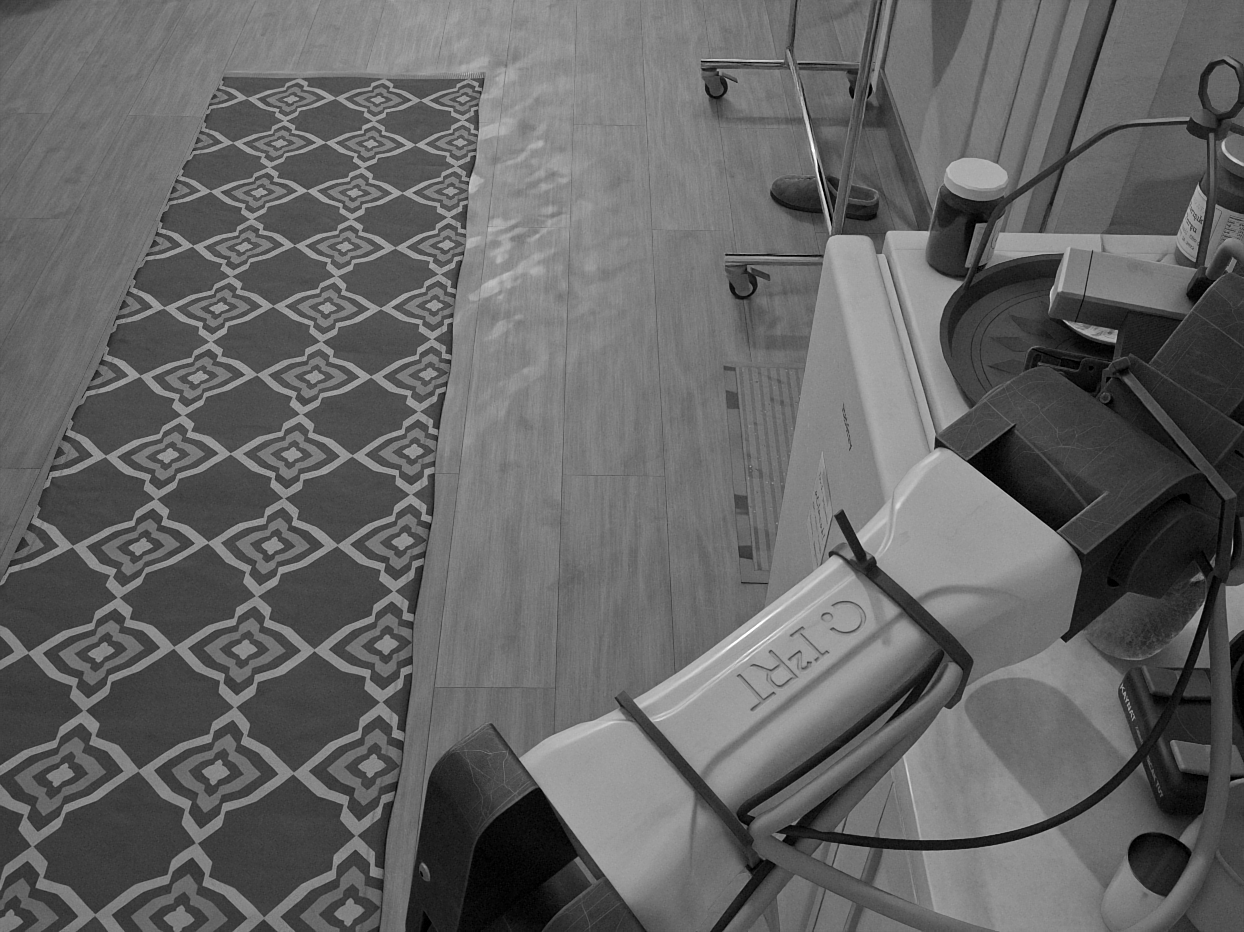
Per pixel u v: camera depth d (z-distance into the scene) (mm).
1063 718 874
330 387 2461
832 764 399
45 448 2321
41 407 2401
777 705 381
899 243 1363
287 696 1937
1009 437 429
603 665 2003
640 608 2089
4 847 1743
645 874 357
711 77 3300
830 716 380
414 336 2578
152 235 2822
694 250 2843
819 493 1398
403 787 1834
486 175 3046
